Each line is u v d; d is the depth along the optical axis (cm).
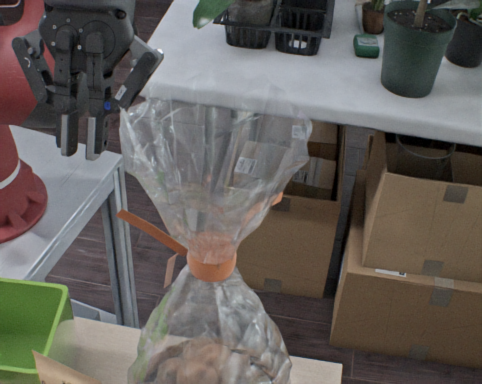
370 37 144.9
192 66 136.6
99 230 203.1
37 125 86.6
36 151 125.8
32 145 127.2
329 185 176.8
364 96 131.0
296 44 146.1
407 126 127.6
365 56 142.7
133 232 203.3
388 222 146.0
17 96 82.0
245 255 179.8
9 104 82.6
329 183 177.5
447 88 135.5
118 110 52.8
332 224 167.7
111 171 123.1
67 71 52.0
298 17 147.1
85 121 246.7
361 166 233.6
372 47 141.5
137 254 196.3
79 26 51.3
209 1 132.5
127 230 138.2
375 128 129.4
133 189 218.5
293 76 135.4
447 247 147.9
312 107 128.9
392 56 127.3
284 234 172.3
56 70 52.1
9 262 103.6
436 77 138.7
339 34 151.1
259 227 172.1
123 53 51.9
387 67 130.2
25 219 110.0
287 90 131.2
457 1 117.2
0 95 81.7
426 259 151.4
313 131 190.1
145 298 183.7
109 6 48.9
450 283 153.3
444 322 159.9
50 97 54.0
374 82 135.4
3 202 106.5
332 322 177.5
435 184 136.9
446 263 151.2
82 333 83.1
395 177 137.7
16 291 75.0
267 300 185.3
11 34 82.3
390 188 139.9
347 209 216.0
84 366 79.3
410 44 122.8
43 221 111.3
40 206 112.6
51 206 114.2
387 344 169.5
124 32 50.8
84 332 83.2
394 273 155.1
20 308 77.1
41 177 120.0
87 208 117.8
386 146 152.7
